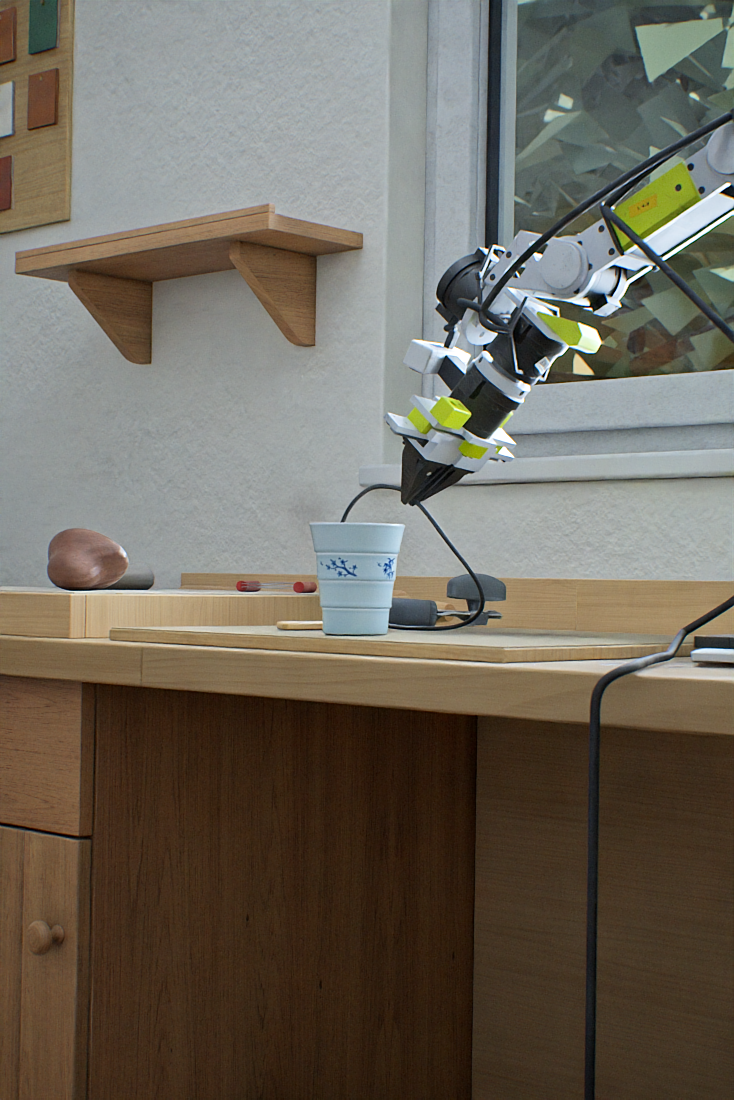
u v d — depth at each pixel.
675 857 2.030
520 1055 2.177
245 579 2.544
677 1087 2.022
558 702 1.318
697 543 2.057
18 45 2.984
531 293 1.703
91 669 1.703
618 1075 2.077
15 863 1.860
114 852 1.819
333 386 2.471
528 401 2.300
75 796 1.793
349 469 2.446
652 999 2.047
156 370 2.735
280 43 2.561
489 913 2.216
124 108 2.804
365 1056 2.092
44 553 2.922
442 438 1.659
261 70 2.587
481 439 1.684
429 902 2.174
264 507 2.561
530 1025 2.168
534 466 2.201
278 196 2.556
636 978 2.063
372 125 2.431
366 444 2.425
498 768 2.211
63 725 1.810
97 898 1.804
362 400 2.432
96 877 1.803
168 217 2.724
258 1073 1.967
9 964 1.863
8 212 2.993
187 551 2.676
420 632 1.754
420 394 2.461
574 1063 2.121
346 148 2.464
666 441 2.179
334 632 1.606
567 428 2.257
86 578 1.877
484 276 1.682
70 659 1.726
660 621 2.056
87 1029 1.798
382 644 1.497
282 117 2.554
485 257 1.676
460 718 2.216
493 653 1.413
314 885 2.030
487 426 1.678
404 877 2.141
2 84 2.998
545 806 2.160
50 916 1.817
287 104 2.548
